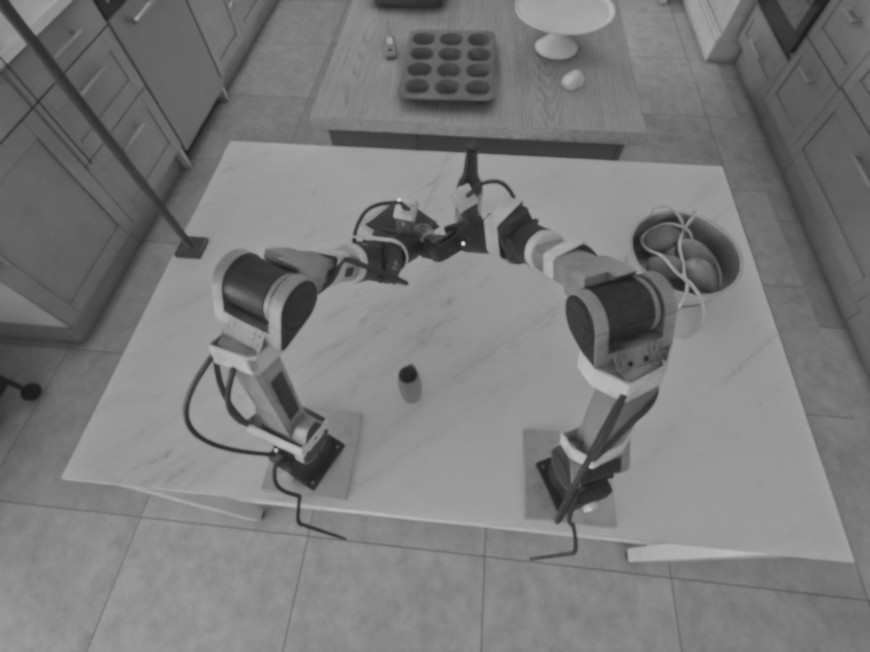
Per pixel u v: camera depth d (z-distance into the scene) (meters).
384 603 1.392
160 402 0.843
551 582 1.413
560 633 1.345
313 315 0.936
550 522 0.726
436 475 0.766
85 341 1.883
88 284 1.800
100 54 1.771
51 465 1.627
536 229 0.595
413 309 0.939
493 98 1.172
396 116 1.191
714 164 2.376
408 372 0.795
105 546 1.487
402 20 1.444
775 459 0.770
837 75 1.934
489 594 1.399
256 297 0.445
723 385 0.841
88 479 0.773
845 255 1.819
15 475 1.611
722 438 0.790
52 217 1.629
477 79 1.217
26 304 1.605
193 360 0.887
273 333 0.454
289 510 1.535
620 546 1.461
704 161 2.389
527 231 0.604
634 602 1.382
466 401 0.834
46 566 1.460
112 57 1.836
